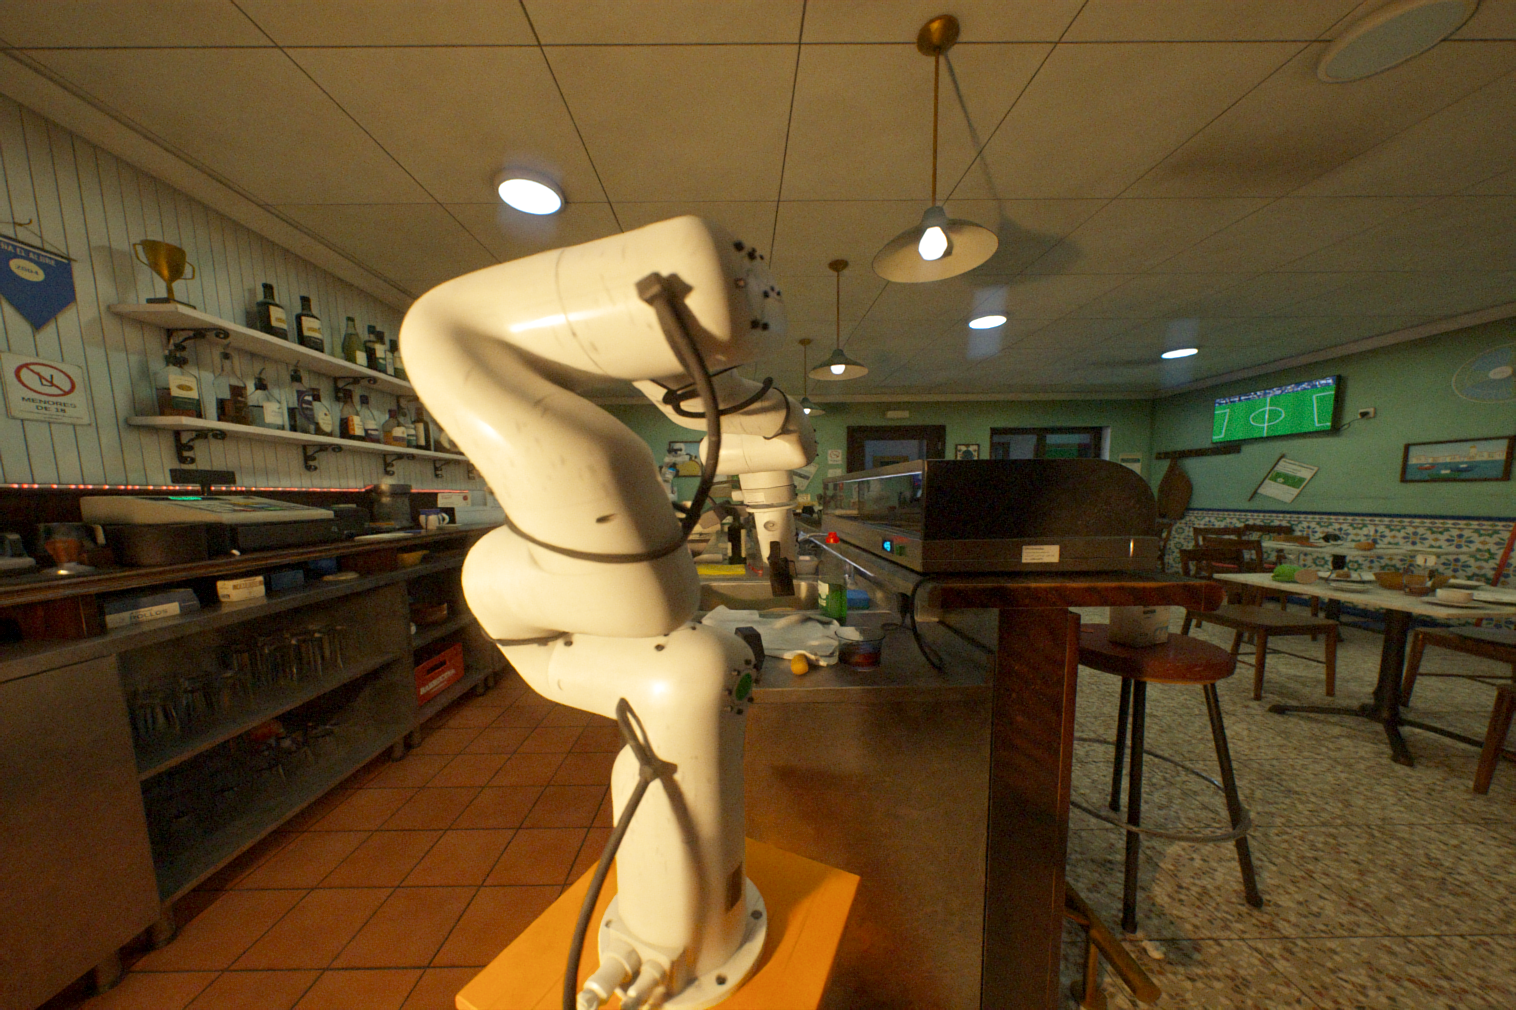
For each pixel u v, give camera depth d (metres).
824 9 1.039
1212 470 4.548
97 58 1.135
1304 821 1.350
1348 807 1.407
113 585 0.895
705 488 0.271
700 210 1.768
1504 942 0.986
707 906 0.320
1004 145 1.453
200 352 1.569
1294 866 1.190
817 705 0.696
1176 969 0.938
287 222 1.808
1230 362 3.973
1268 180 1.633
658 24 1.068
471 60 1.151
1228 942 0.992
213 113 1.300
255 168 1.517
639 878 0.318
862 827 0.718
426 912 1.086
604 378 0.254
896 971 0.745
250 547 1.247
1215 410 4.436
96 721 0.873
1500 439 2.824
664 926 0.316
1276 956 0.961
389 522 2.145
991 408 5.163
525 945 0.355
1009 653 0.689
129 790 0.917
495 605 0.294
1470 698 2.121
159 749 1.063
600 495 0.227
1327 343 3.481
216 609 1.118
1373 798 1.447
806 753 0.704
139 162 1.405
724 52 1.138
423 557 1.999
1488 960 0.949
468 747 1.801
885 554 0.923
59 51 1.116
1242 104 1.309
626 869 0.325
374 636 1.709
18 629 0.888
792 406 0.494
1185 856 1.226
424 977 0.939
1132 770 1.043
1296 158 1.525
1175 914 1.059
